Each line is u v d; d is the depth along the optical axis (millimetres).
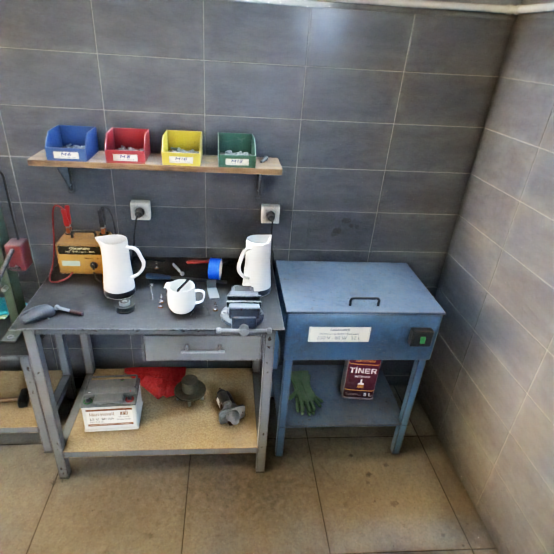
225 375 2466
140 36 1737
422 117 1967
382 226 2213
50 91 1809
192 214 2110
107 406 2010
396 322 1856
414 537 1907
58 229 2099
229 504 1989
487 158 1978
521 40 1766
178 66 1798
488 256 1960
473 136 2025
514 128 1798
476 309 2048
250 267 1851
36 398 2004
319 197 2114
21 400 2169
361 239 2240
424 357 1962
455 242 2240
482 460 1991
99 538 1829
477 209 2050
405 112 1951
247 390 2372
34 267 2186
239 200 2093
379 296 1933
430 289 2420
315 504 2012
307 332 1848
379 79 1877
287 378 1980
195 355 1764
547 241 1606
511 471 1793
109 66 1780
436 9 1777
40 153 1827
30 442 2223
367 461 2234
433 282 2399
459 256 2200
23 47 1728
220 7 1709
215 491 2040
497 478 1883
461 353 2172
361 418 2199
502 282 1860
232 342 1746
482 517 1990
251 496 2029
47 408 1843
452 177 2114
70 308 1743
